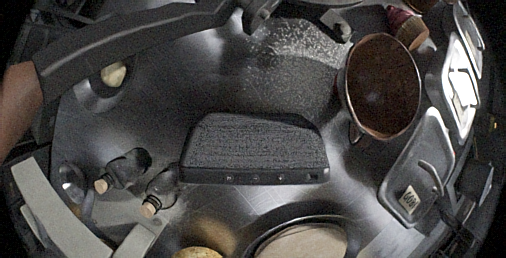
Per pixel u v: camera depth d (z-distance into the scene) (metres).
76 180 0.254
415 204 0.196
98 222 0.266
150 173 0.249
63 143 0.238
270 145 0.168
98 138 0.237
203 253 0.246
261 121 0.185
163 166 0.247
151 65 0.216
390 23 0.189
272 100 0.229
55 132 0.232
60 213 0.132
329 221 0.269
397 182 0.190
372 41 0.156
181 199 0.258
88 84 0.215
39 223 0.091
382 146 0.244
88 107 0.205
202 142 0.169
